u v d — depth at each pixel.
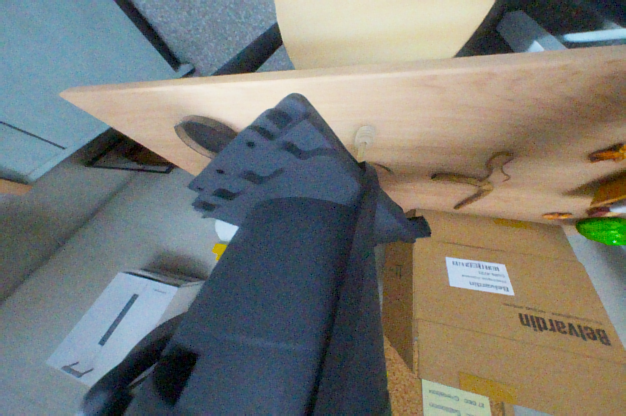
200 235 0.763
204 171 0.056
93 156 0.889
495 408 0.390
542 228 0.332
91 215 0.923
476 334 0.258
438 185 0.270
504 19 0.450
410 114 0.159
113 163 0.966
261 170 0.052
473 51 0.536
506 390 0.226
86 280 0.719
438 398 0.407
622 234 0.248
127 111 0.227
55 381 0.542
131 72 0.560
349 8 0.255
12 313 0.685
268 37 0.348
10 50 0.371
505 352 0.245
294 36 0.300
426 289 0.294
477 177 0.230
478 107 0.142
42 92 0.416
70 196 0.842
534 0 0.424
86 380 0.435
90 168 0.887
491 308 0.273
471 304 0.278
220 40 0.630
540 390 0.224
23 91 0.394
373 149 0.215
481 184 0.232
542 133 0.154
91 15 0.463
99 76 0.497
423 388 0.418
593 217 0.282
